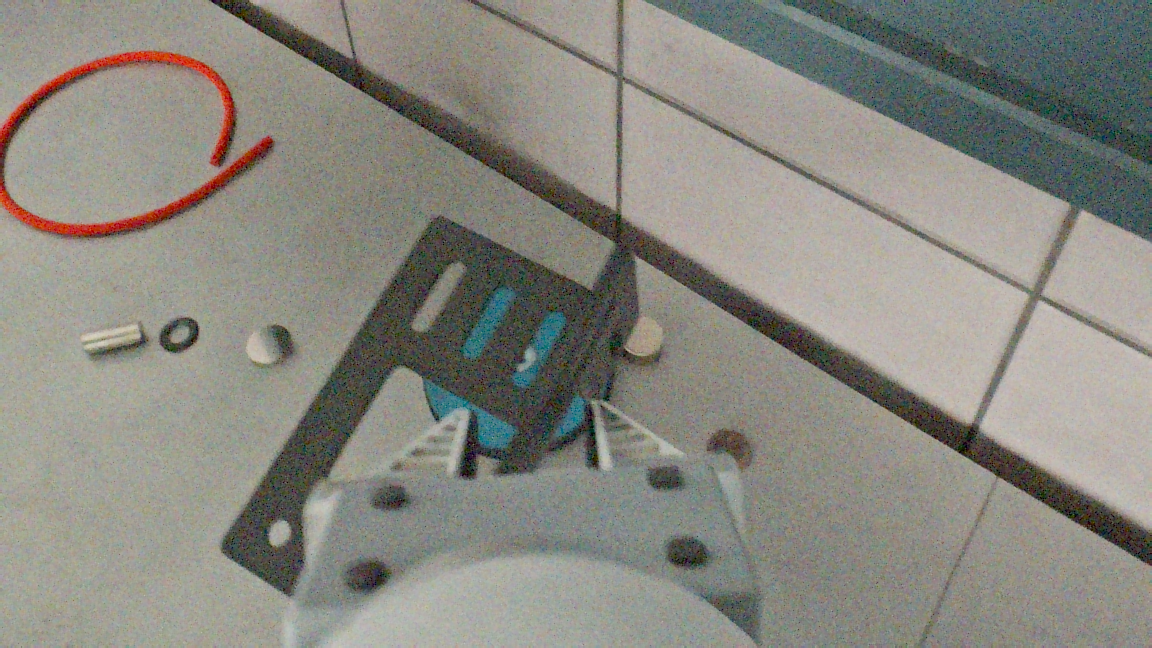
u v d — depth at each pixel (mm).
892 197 428
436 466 223
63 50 634
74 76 615
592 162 549
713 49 443
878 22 358
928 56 346
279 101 608
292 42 683
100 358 484
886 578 422
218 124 593
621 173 539
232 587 412
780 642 403
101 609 404
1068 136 324
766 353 495
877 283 464
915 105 351
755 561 426
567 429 456
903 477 453
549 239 540
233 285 516
